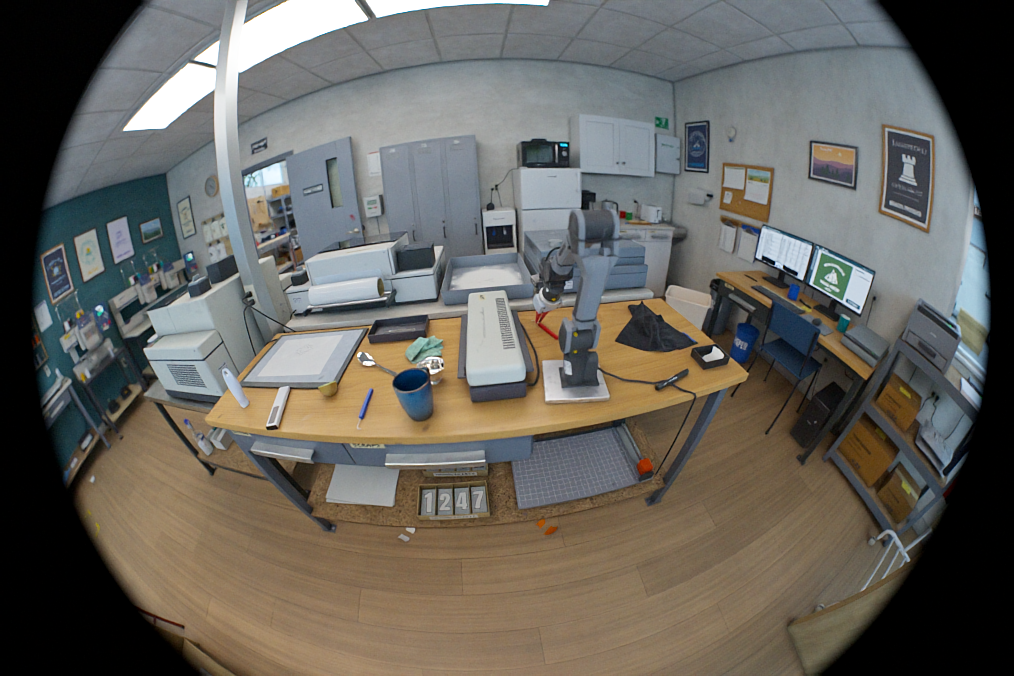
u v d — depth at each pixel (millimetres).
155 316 631
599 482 1060
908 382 465
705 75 1877
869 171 647
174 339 648
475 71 2272
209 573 429
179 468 903
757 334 1847
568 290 1227
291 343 935
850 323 993
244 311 862
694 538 858
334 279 1121
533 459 1208
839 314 1120
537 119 2586
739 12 719
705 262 2719
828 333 950
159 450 927
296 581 647
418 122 2457
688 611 548
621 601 681
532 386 734
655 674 330
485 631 615
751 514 851
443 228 2582
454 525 926
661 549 859
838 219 1028
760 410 1448
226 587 423
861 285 835
